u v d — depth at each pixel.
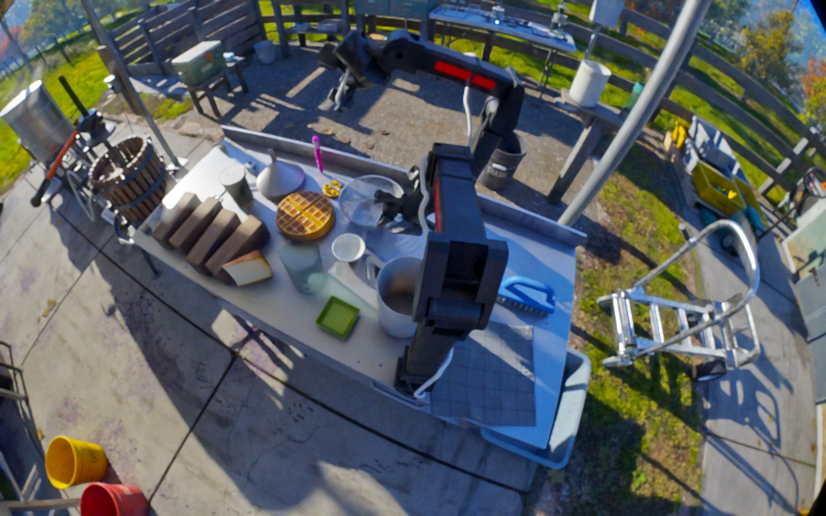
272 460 1.240
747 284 1.313
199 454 1.257
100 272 1.930
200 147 2.627
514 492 1.050
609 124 1.290
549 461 0.927
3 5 1.458
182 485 1.167
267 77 3.326
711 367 0.955
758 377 0.933
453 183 0.367
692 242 0.841
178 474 1.197
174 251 0.876
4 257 2.192
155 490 1.147
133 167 1.158
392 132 2.462
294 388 1.432
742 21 18.969
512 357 0.625
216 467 1.223
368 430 1.297
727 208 1.510
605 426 1.115
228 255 0.763
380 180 0.959
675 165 2.044
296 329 0.713
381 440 1.263
